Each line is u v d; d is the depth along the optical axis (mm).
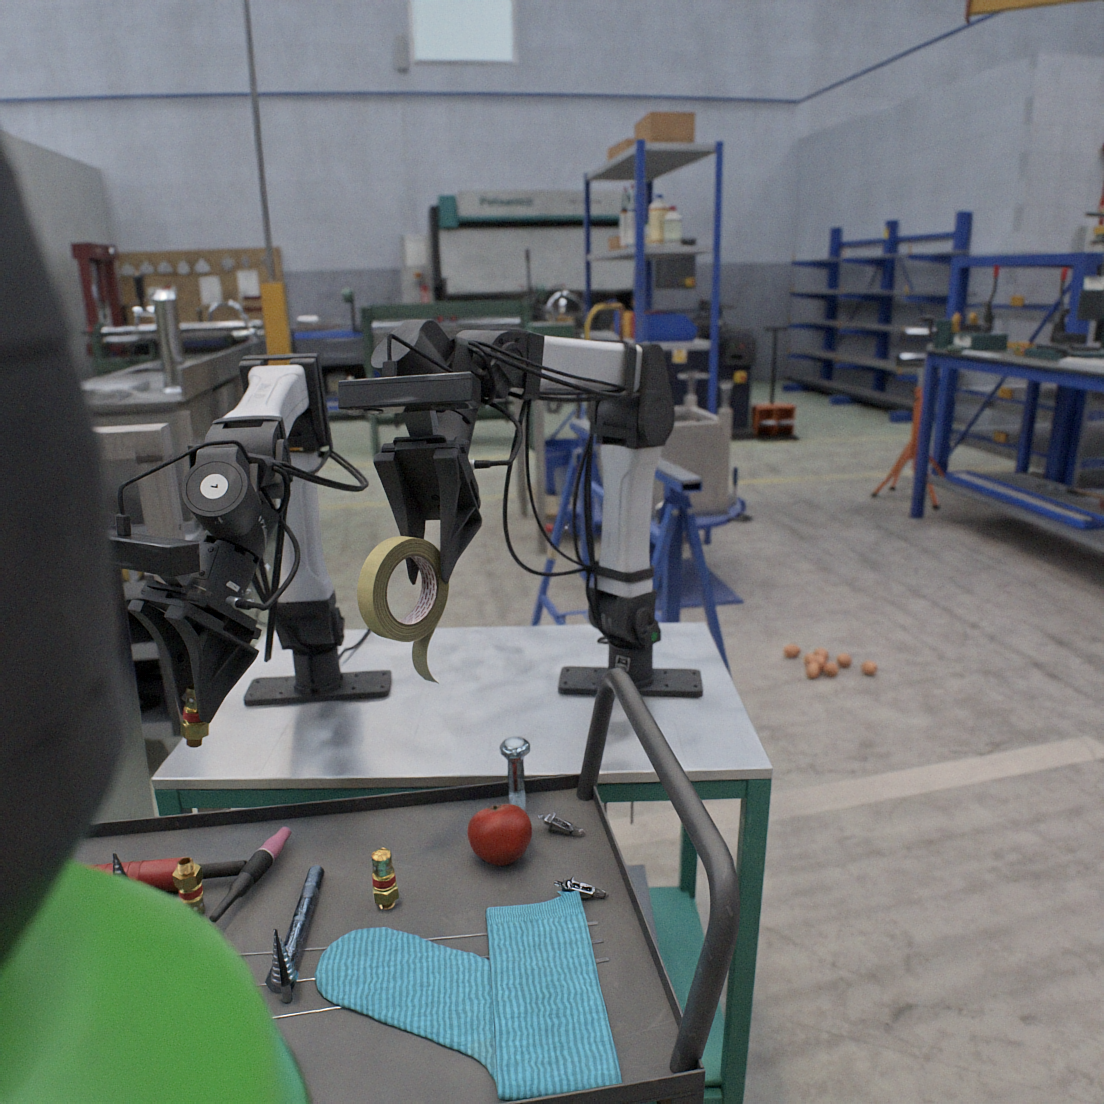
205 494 712
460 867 826
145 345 9298
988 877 1731
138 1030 194
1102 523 3382
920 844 1846
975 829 1889
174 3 8342
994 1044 1337
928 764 2155
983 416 7001
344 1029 640
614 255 3968
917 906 1659
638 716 771
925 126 7425
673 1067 596
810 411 8065
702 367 6435
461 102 9105
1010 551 3831
